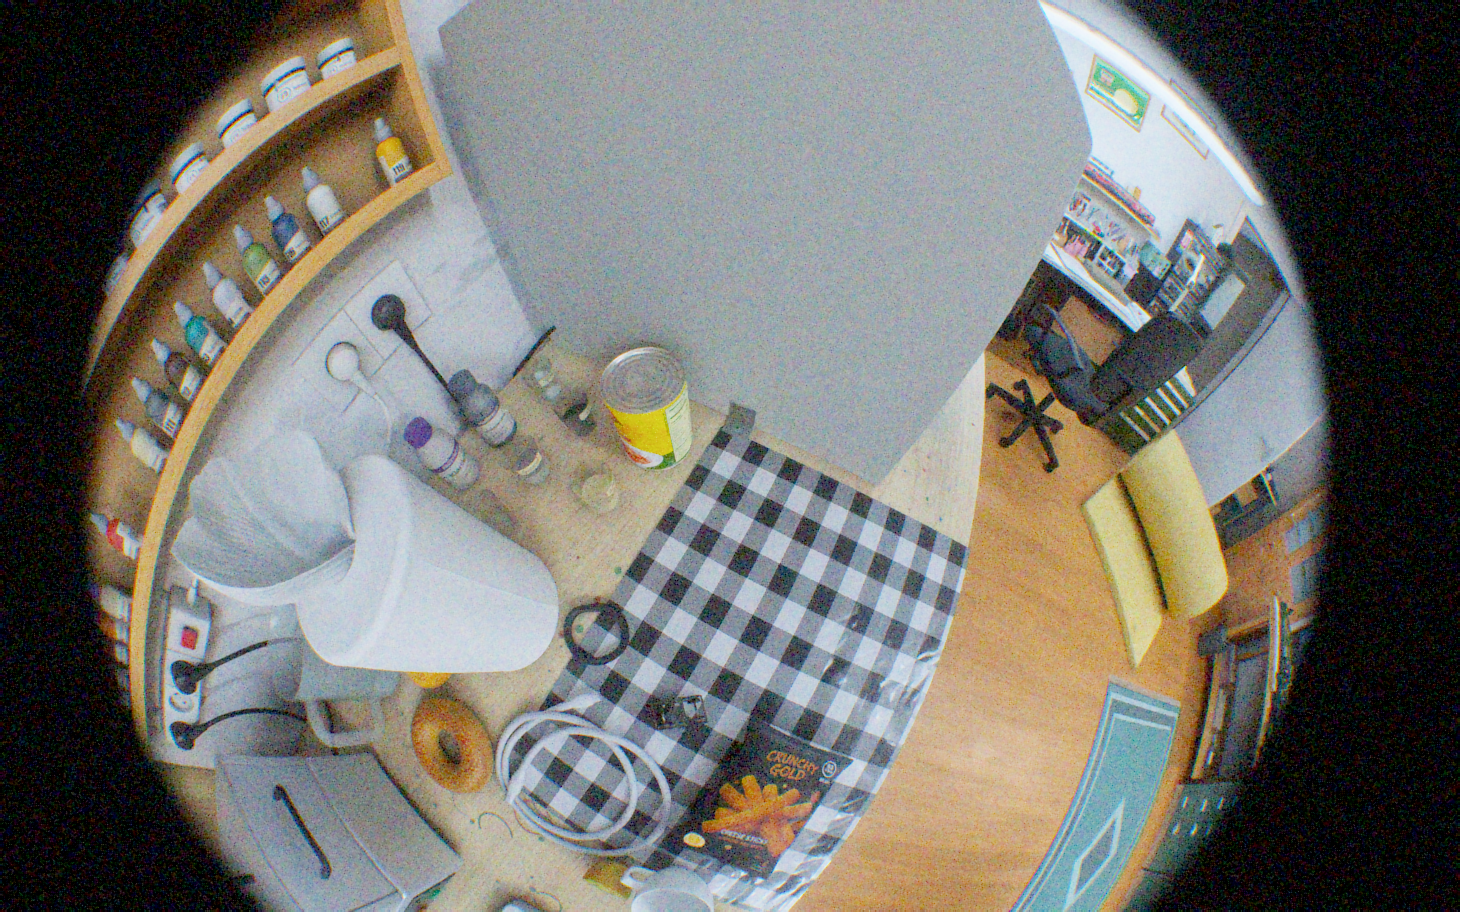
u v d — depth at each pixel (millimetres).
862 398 270
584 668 277
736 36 88
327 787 103
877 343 220
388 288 241
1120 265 963
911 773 773
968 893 406
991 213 108
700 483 359
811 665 273
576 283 331
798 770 206
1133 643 730
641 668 278
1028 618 967
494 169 226
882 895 515
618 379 299
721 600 305
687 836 182
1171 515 715
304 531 116
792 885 164
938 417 391
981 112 70
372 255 210
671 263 255
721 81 116
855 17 58
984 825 584
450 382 308
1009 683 862
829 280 202
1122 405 707
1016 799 603
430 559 146
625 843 194
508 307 414
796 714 253
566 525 344
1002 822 565
